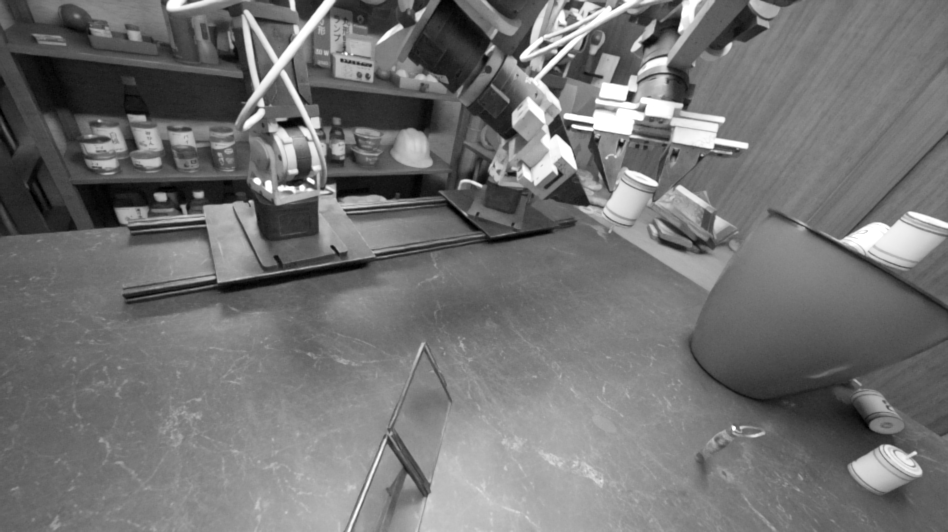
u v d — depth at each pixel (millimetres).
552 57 650
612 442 439
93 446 319
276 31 437
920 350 428
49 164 1127
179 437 340
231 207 629
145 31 1363
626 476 407
